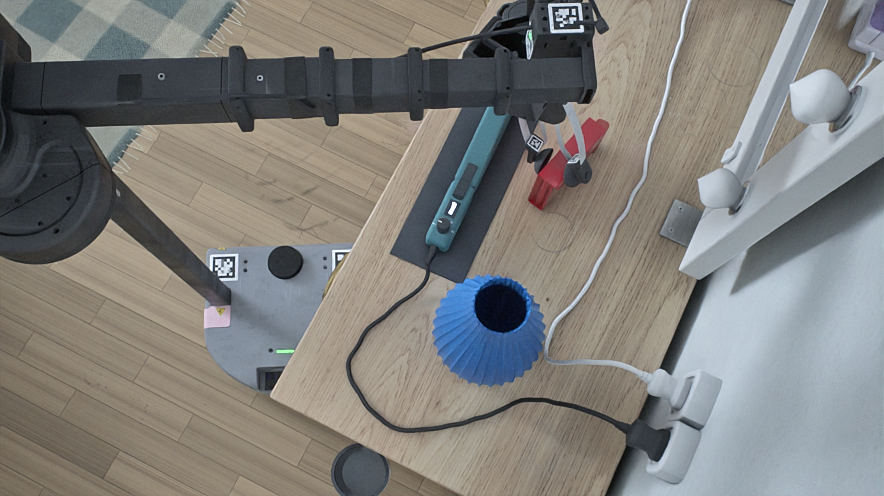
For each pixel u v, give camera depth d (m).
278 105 0.701
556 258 1.099
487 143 1.089
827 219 0.781
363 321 1.068
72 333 1.801
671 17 1.205
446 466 1.022
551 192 1.047
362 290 1.079
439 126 1.146
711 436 0.804
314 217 1.890
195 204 1.890
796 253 0.821
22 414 1.751
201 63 0.694
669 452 0.828
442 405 1.042
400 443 1.028
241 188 1.904
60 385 1.770
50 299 1.820
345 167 1.926
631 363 1.064
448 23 2.038
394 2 2.049
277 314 1.663
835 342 0.631
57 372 1.777
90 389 1.770
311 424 1.764
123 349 1.795
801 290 0.757
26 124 0.673
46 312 1.812
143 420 1.755
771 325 0.790
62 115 0.679
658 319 1.081
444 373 1.053
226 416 1.763
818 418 0.597
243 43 2.006
